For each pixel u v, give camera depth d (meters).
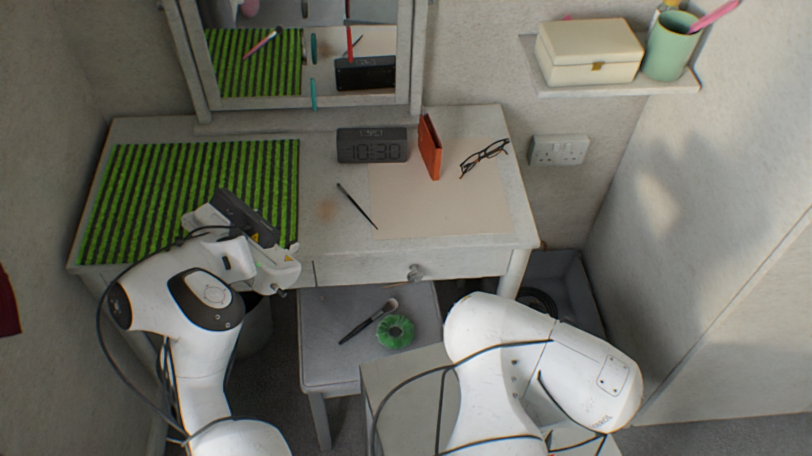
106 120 1.413
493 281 2.033
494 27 1.318
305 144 1.350
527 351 0.730
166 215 1.204
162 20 1.231
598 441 1.050
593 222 1.904
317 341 1.393
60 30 1.213
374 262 1.219
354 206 1.241
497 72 1.414
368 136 1.272
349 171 1.303
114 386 1.386
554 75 1.198
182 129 1.366
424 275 1.272
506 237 1.204
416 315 1.445
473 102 1.477
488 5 1.275
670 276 1.430
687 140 1.328
